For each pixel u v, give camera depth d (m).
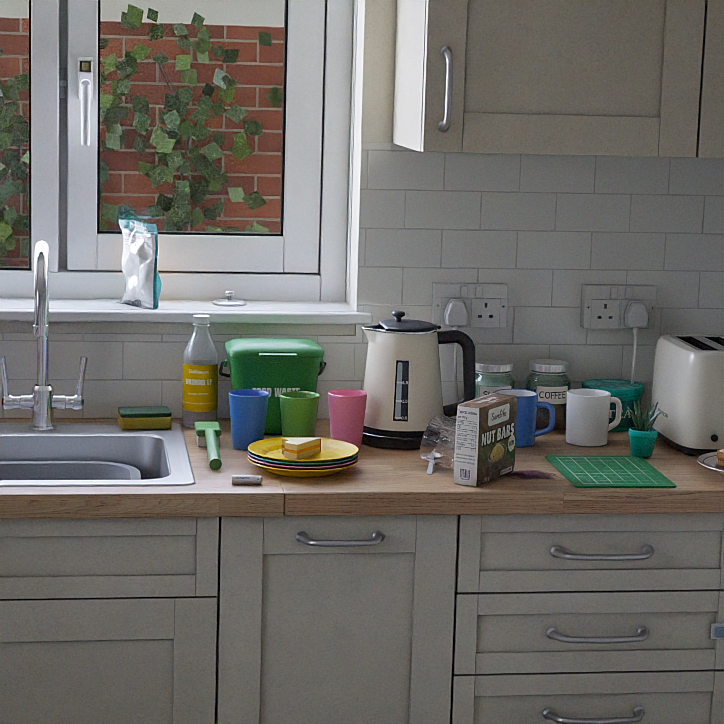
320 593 3.103
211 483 3.065
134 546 3.044
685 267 3.693
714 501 3.127
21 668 3.050
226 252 3.719
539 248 3.643
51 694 3.065
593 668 3.188
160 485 3.036
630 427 3.603
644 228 3.667
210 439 3.245
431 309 3.629
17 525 3.002
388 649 3.137
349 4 3.661
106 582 3.039
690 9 3.276
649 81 3.295
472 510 3.067
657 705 3.226
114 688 3.079
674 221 3.673
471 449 3.088
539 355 3.679
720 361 3.359
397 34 3.514
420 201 3.593
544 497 3.082
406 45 3.414
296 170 3.712
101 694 3.077
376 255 3.598
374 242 3.593
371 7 3.524
